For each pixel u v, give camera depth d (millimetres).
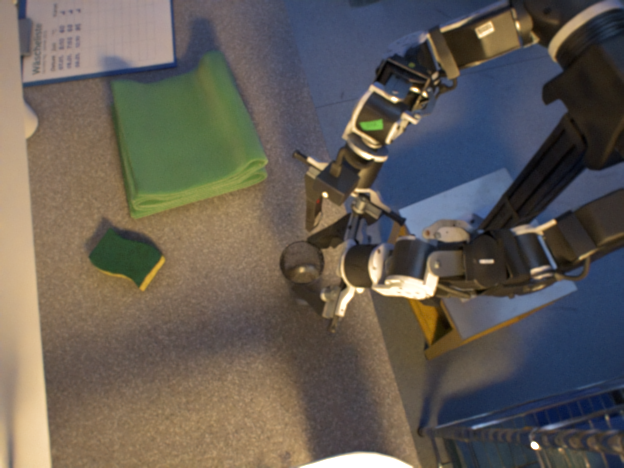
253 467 804
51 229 941
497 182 1421
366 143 677
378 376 845
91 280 908
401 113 634
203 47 1066
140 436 823
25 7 1106
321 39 2166
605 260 1830
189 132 954
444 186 1936
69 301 897
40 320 887
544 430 722
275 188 959
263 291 896
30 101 1032
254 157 892
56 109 1025
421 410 1679
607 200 673
